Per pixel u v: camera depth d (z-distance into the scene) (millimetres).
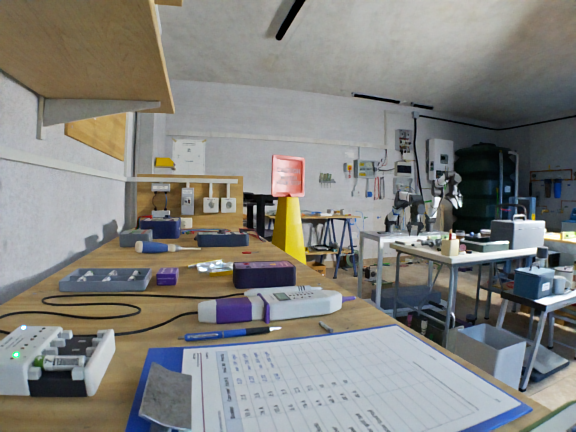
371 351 362
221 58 3307
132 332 394
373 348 370
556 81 3260
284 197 1933
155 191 1684
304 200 4490
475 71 3314
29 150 627
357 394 276
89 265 762
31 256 640
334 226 4639
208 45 2982
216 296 578
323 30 2680
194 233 1508
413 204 2033
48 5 312
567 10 1900
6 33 357
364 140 4740
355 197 4724
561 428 149
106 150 1243
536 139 4843
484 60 3001
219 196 1812
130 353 343
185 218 1719
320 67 3545
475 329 1646
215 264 806
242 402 262
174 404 244
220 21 2528
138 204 1682
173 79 3908
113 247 1042
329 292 521
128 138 1645
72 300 499
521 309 2585
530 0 1886
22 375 232
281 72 3728
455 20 2324
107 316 437
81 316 427
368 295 3289
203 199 1743
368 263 4817
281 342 388
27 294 502
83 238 1007
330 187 4600
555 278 1583
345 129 4642
